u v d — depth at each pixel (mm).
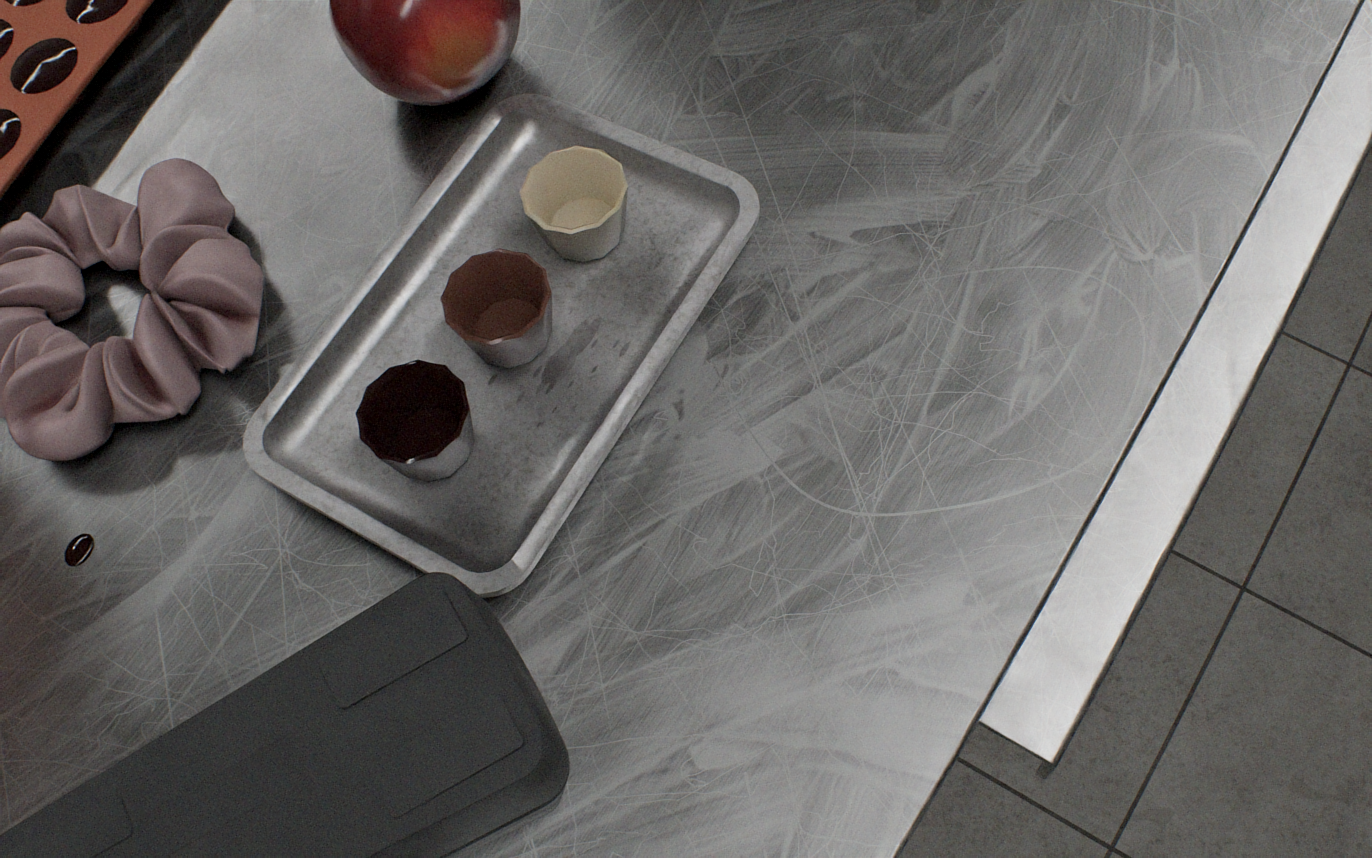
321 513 411
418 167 469
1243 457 1332
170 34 514
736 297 430
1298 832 1161
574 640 384
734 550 391
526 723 307
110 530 416
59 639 400
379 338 434
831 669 372
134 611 402
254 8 515
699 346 423
